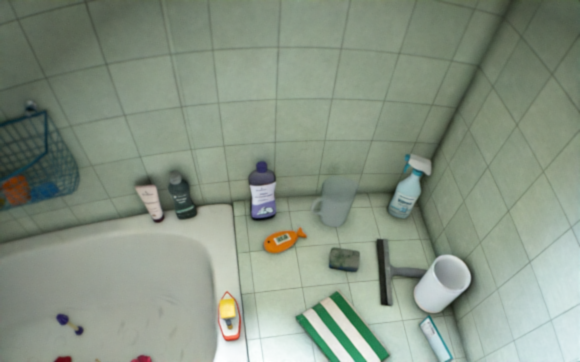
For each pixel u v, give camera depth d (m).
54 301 1.291
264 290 1.087
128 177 0.931
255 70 0.710
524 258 0.793
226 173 1.027
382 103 0.870
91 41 0.525
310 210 1.193
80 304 1.352
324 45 0.677
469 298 1.061
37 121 0.650
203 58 0.648
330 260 1.113
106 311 1.402
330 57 0.711
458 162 0.972
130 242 1.112
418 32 0.665
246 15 0.573
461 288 1.028
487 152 0.835
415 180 1.068
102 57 0.568
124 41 0.552
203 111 0.790
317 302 1.102
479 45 0.702
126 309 1.419
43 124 0.662
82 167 0.838
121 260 1.192
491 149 0.816
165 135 0.829
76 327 1.330
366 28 0.646
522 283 0.817
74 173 0.830
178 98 0.732
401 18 0.627
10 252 0.988
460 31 0.664
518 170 0.744
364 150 1.042
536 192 0.706
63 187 0.880
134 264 1.231
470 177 0.933
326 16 0.606
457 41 0.691
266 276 1.100
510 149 0.750
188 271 1.294
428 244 1.229
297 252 1.140
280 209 1.177
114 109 0.704
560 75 0.544
